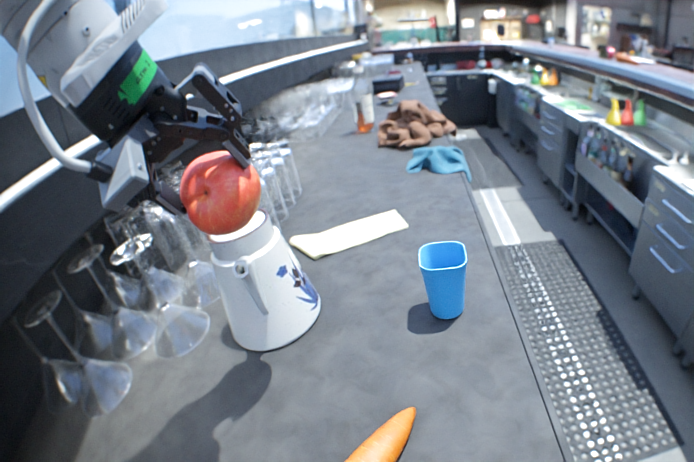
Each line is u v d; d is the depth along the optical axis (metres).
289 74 1.219
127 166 0.155
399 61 4.097
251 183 0.299
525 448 0.355
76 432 0.288
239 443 0.340
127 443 0.304
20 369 0.273
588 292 1.927
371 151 1.158
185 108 0.219
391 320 0.518
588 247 2.286
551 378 1.471
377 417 0.386
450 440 0.364
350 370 0.442
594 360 1.544
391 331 0.500
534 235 2.412
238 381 0.414
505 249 2.271
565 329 1.702
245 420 0.367
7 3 0.058
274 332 0.453
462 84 4.322
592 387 1.420
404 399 0.408
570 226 2.505
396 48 4.082
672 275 1.425
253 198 0.305
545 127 2.697
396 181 0.936
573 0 7.573
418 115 1.193
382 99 1.973
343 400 0.403
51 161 0.305
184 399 0.378
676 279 1.399
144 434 0.321
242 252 0.403
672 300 1.438
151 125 0.198
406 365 0.451
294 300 0.471
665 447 1.160
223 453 0.326
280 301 0.450
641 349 1.578
